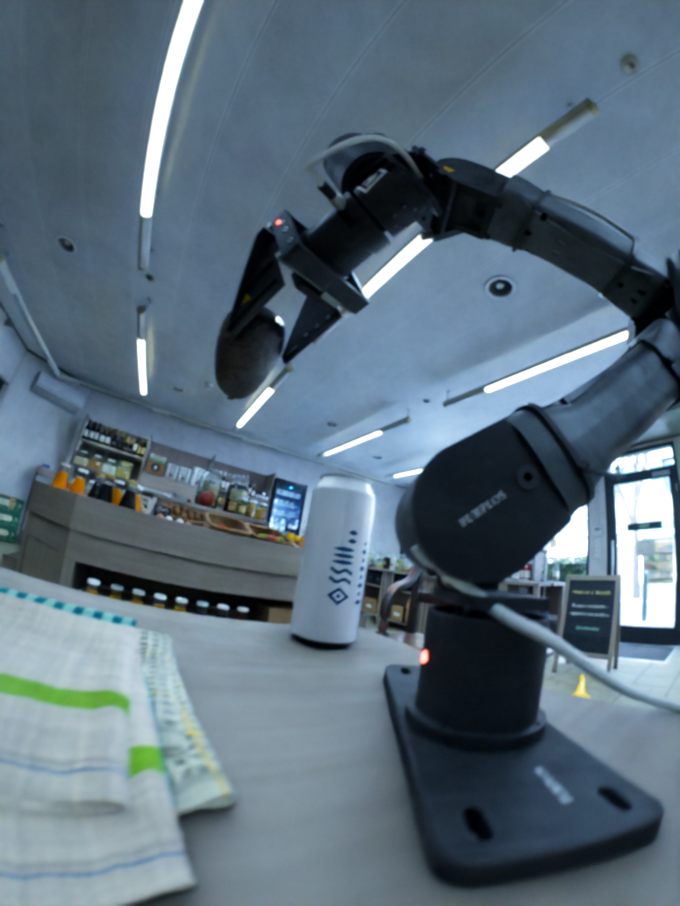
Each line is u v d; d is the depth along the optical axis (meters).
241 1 0.587
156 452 4.750
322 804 0.072
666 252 1.329
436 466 0.144
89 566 1.277
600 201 1.218
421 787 0.075
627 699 1.469
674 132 0.758
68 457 3.951
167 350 3.155
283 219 0.249
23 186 1.194
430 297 2.143
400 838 0.059
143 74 0.804
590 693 1.676
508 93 0.881
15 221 1.433
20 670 0.062
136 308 2.501
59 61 0.602
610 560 3.576
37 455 3.497
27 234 1.572
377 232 0.248
